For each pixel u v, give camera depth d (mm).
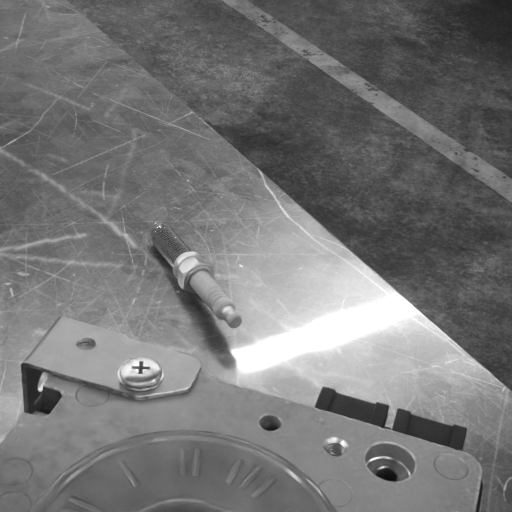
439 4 3107
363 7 3026
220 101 2423
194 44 2687
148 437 192
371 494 256
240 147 2244
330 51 2731
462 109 2509
